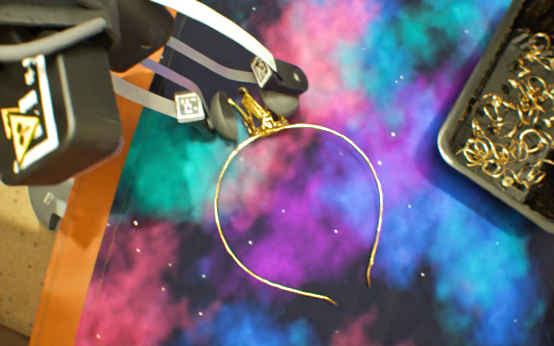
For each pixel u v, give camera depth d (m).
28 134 0.142
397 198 0.349
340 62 0.370
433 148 0.356
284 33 0.376
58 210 0.929
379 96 0.365
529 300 0.332
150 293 0.336
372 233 0.344
